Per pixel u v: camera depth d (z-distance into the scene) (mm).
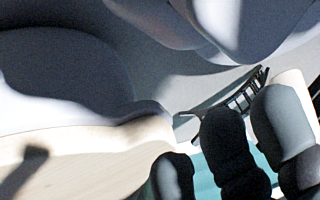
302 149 73
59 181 217
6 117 179
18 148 177
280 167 76
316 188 68
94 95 209
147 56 311
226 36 112
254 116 82
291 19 132
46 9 225
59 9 229
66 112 192
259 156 524
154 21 125
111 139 206
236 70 389
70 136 191
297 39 336
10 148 176
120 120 213
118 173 240
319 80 2208
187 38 139
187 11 100
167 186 96
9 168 178
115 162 220
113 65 240
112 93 222
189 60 339
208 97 424
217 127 93
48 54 208
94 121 203
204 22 102
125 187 274
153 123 213
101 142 200
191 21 103
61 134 189
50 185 219
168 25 128
